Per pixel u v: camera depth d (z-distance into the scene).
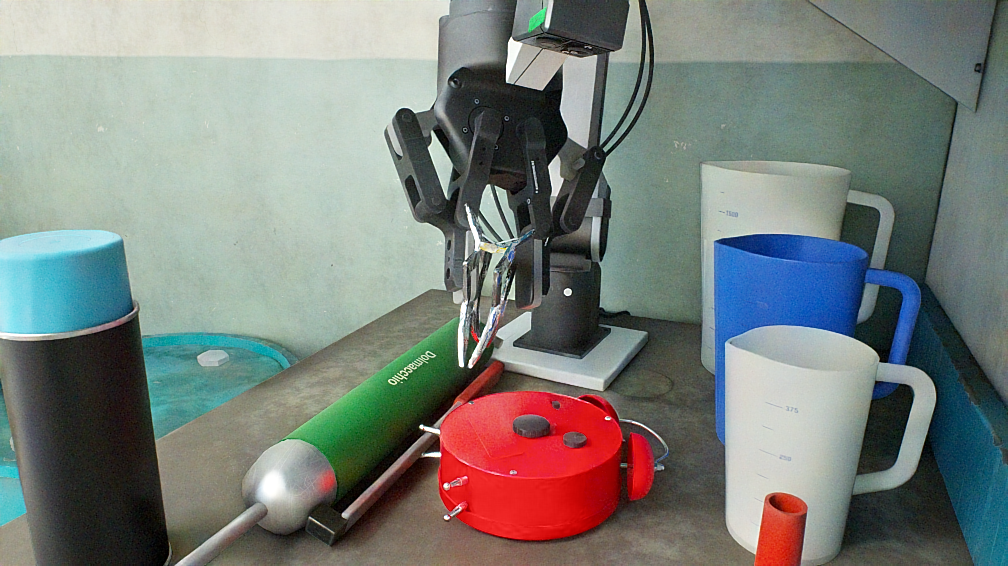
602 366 0.696
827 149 0.792
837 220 0.807
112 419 0.371
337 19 0.974
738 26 0.794
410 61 0.950
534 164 0.404
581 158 0.425
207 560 0.386
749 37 0.793
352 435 0.482
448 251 0.391
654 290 0.906
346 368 0.712
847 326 0.517
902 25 0.646
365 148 1.009
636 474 0.467
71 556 0.378
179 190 1.156
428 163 0.382
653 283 0.904
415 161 0.379
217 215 1.139
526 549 0.442
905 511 0.490
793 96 0.791
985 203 0.593
